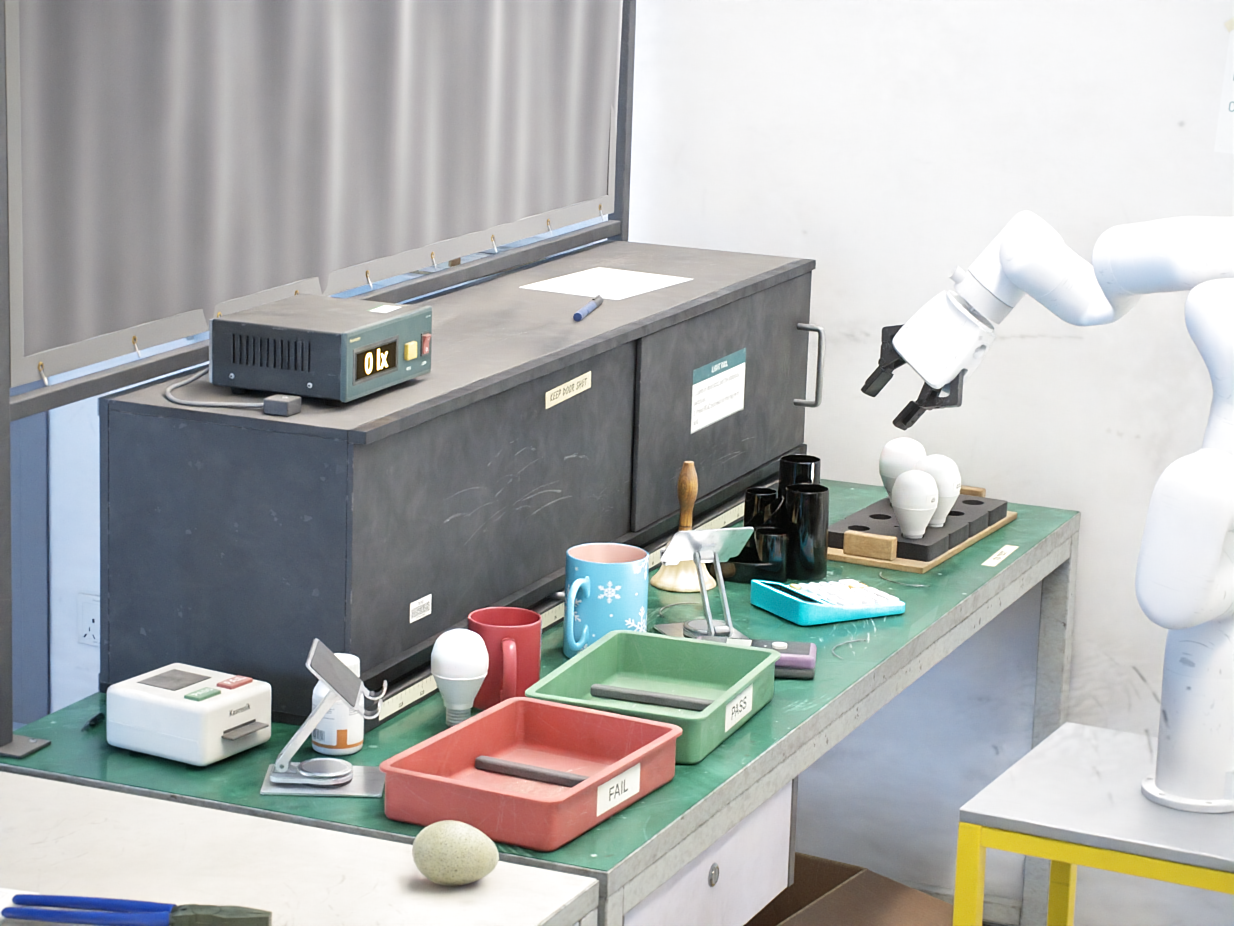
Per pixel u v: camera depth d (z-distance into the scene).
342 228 3.779
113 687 3.205
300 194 3.673
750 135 4.528
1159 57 4.268
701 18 4.524
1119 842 3.486
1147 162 4.302
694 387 4.072
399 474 3.334
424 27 3.921
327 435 3.239
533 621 3.431
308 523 3.269
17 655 5.226
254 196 3.577
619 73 4.500
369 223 3.843
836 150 4.479
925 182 4.435
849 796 4.666
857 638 3.722
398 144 3.877
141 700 3.184
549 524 3.716
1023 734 4.536
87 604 5.144
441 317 3.887
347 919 2.779
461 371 3.551
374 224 3.855
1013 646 4.516
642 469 3.941
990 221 4.408
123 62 3.293
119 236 3.326
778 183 4.525
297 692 3.314
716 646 3.480
